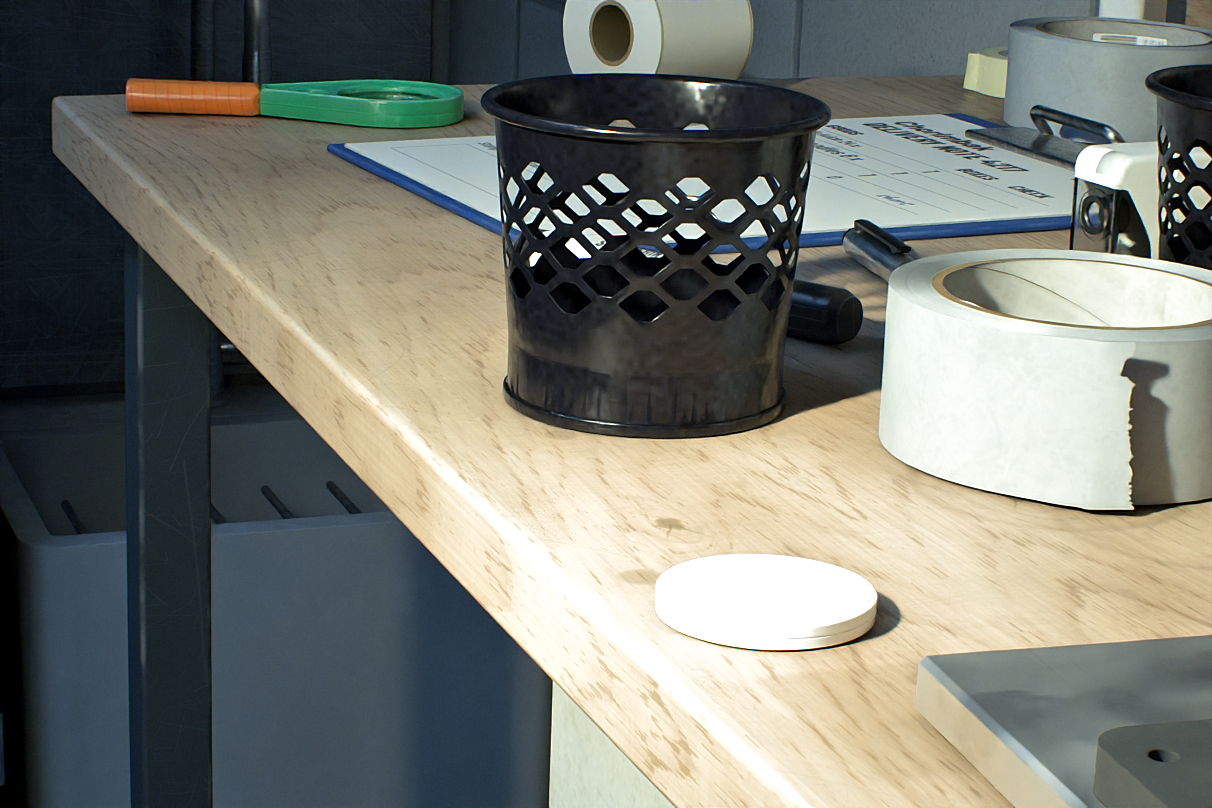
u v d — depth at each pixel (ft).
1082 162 3.286
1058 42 4.194
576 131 2.504
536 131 2.546
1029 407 2.424
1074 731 1.812
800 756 1.876
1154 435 2.425
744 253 2.566
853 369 2.865
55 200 8.592
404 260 3.269
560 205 2.781
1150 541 2.353
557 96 2.760
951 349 2.463
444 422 2.620
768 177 2.752
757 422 2.637
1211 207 2.837
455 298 3.096
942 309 2.484
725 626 2.067
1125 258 2.720
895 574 2.246
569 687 2.197
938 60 5.827
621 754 2.363
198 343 4.286
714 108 2.783
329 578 7.647
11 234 8.569
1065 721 1.829
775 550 2.294
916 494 2.457
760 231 3.422
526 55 8.246
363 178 3.734
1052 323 2.449
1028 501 2.450
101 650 7.467
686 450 2.561
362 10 8.784
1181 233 2.883
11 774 7.859
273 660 7.653
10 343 8.656
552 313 2.593
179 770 4.456
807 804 1.801
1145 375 2.408
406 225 3.456
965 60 5.716
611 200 2.806
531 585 2.268
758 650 2.068
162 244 3.554
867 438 2.622
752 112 2.761
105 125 4.053
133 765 4.508
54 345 8.709
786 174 2.575
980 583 2.233
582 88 2.775
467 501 2.416
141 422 4.287
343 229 3.421
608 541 2.300
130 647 4.463
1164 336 2.421
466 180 3.662
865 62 6.148
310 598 7.643
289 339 2.965
